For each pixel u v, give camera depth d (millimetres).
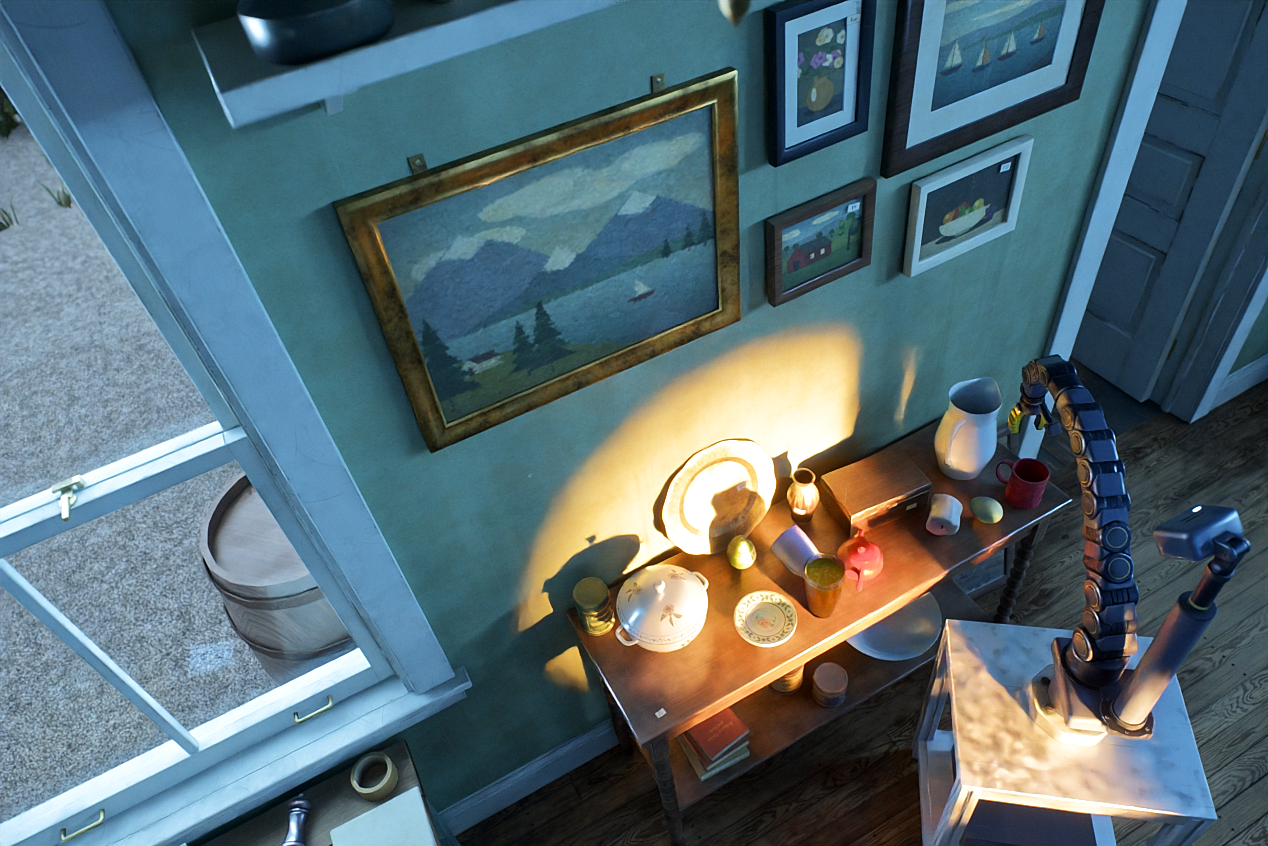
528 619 2012
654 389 1736
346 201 1194
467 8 902
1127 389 3288
